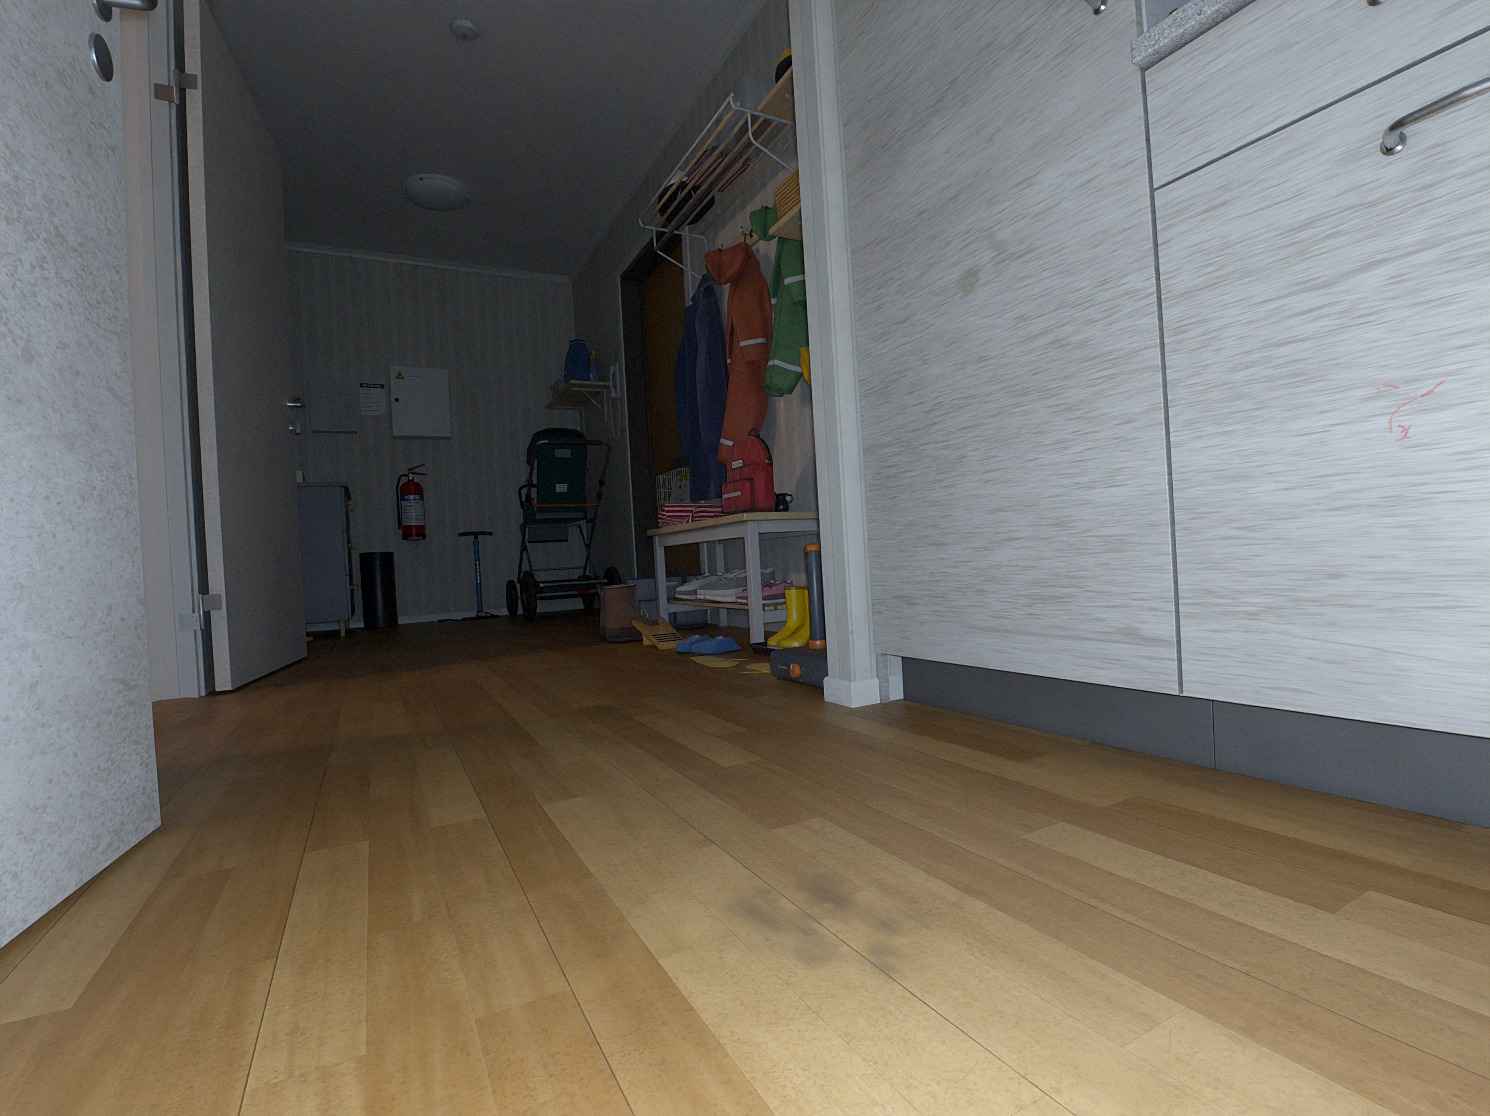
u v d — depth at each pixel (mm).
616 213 4277
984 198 1074
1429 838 646
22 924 601
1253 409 762
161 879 724
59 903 675
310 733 1410
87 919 639
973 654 1149
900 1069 404
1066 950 513
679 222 2856
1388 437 658
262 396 2432
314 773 1110
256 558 2276
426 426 4680
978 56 1066
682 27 2833
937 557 1211
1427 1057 379
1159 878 611
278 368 2645
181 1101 403
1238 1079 377
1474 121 588
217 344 2029
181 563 1939
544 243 4681
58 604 689
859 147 1331
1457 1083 359
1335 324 690
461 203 3991
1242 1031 414
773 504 2347
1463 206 599
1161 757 946
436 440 4832
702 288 3072
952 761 990
